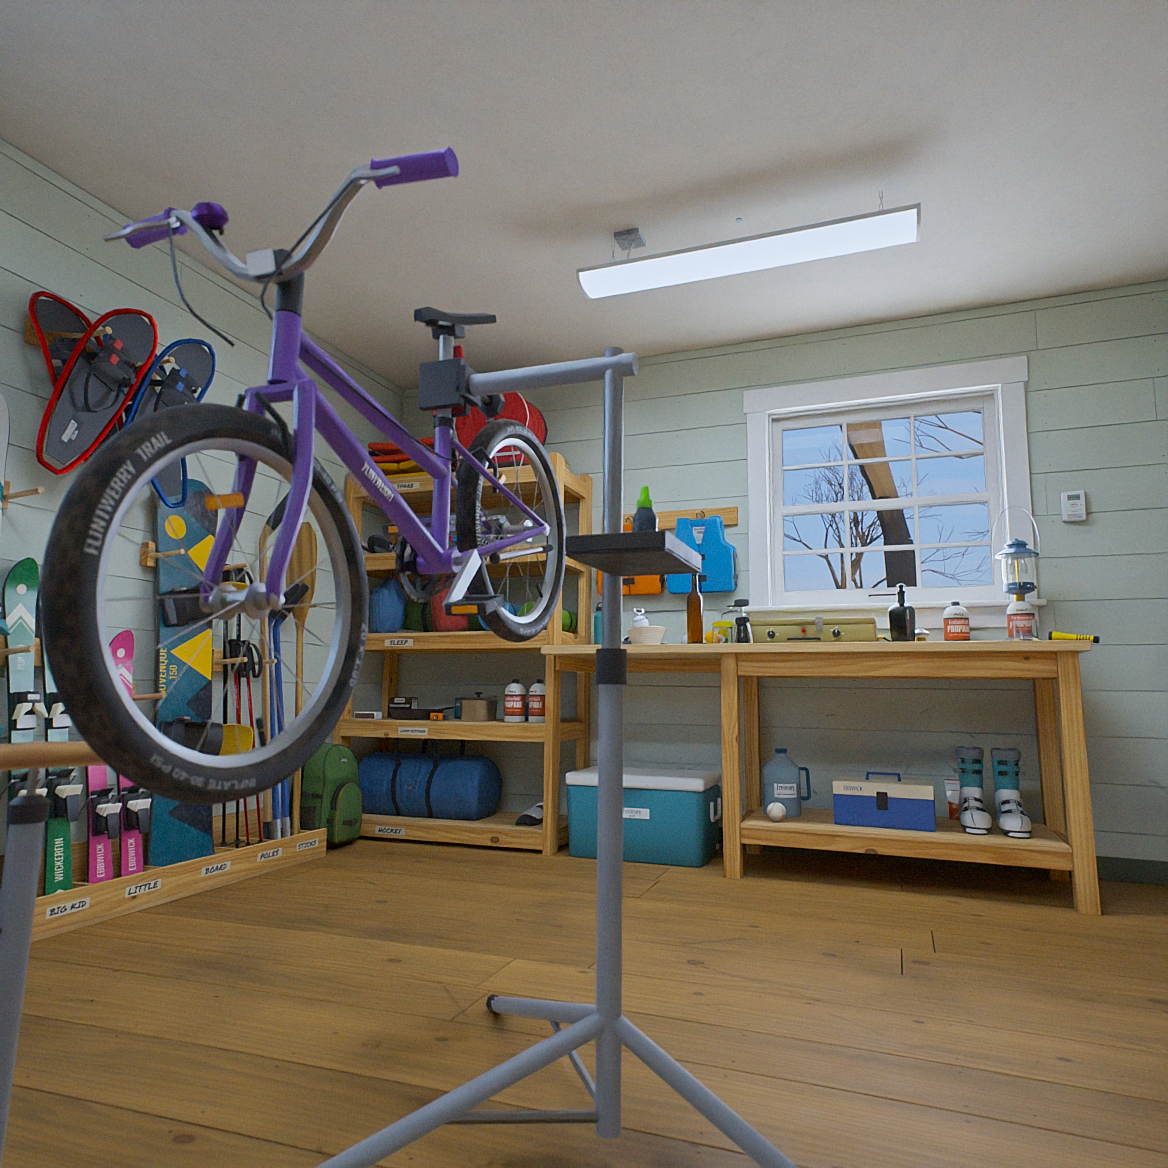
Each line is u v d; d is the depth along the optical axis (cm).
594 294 318.2
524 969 207.7
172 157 269.9
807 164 268.6
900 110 244.6
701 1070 154.1
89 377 260.9
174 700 301.5
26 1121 137.3
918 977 206.6
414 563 149.5
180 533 314.0
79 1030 172.3
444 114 247.3
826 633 317.4
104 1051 162.4
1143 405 339.1
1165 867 314.8
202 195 289.8
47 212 275.7
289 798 365.1
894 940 236.9
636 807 339.8
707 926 247.4
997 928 251.5
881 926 250.8
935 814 317.3
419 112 246.6
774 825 309.7
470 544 159.0
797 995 192.6
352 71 231.3
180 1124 135.4
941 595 359.9
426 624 417.3
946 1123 137.5
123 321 274.2
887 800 307.6
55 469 252.9
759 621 327.0
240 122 252.7
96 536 83.5
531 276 340.8
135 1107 140.9
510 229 306.8
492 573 427.8
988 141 258.3
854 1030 173.5
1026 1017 183.1
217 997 189.4
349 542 122.4
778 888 296.4
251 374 358.2
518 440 182.1
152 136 260.2
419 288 352.1
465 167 271.5
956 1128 136.1
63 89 241.7
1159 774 320.6
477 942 229.7
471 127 252.6
